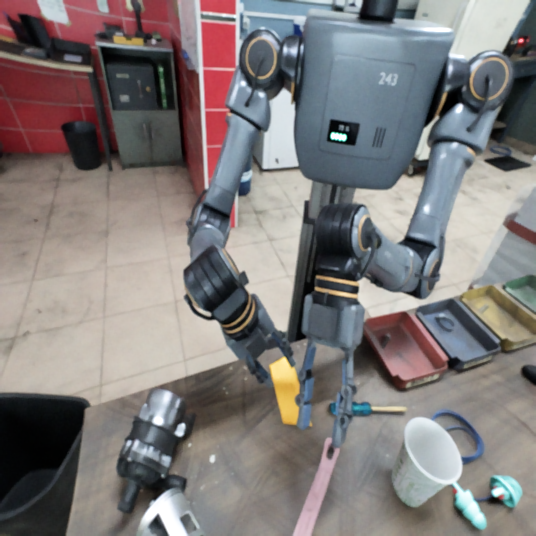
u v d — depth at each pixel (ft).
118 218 8.394
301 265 3.671
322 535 1.618
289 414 2.000
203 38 6.179
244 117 2.226
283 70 2.114
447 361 2.435
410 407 2.153
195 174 9.162
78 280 6.704
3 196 8.545
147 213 8.692
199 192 8.908
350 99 2.120
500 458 1.997
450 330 2.644
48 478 4.249
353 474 1.826
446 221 2.182
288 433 1.946
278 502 1.694
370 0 2.010
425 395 2.228
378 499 1.754
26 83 9.547
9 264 6.853
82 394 5.023
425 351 2.443
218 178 2.301
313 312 1.365
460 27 9.625
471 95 2.076
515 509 1.836
